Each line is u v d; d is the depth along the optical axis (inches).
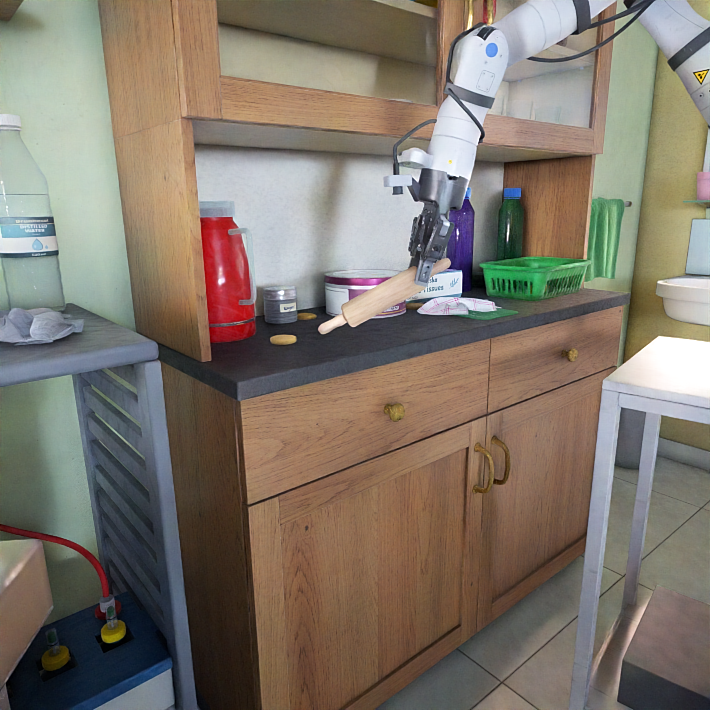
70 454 42.52
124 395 31.28
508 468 48.25
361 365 36.77
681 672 40.58
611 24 55.53
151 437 28.11
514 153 55.94
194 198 32.85
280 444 34.36
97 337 28.08
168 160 33.64
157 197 35.92
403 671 47.09
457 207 33.47
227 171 45.55
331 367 35.18
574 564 68.71
